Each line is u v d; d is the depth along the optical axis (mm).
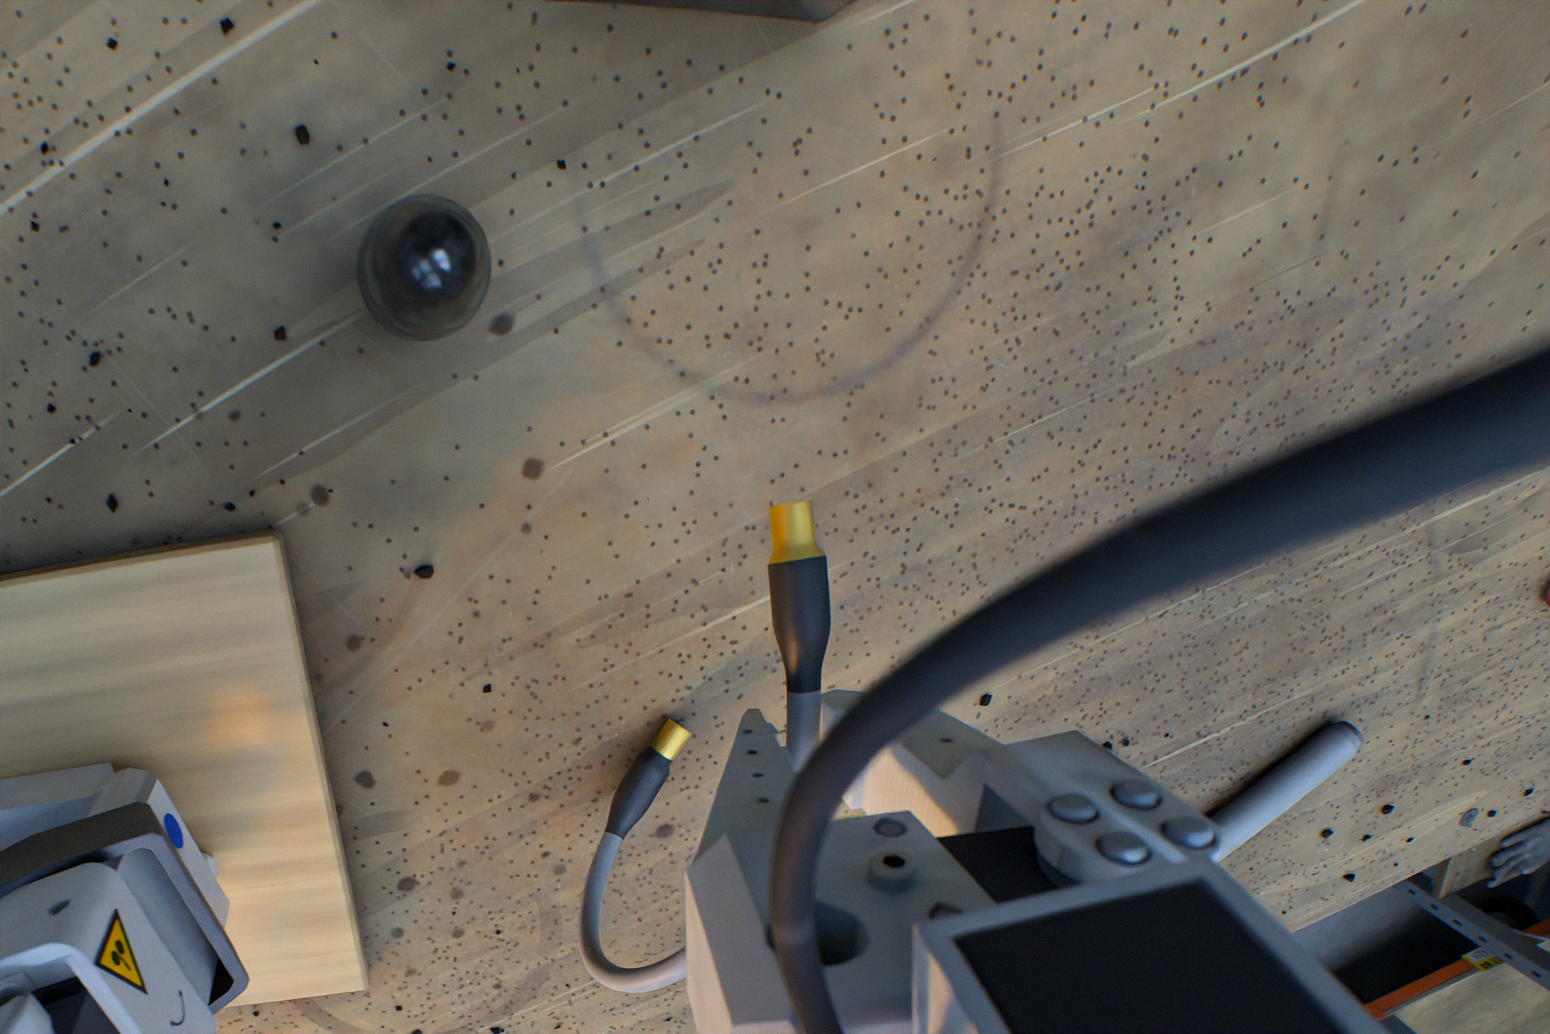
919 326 208
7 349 197
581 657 257
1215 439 226
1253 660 270
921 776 143
